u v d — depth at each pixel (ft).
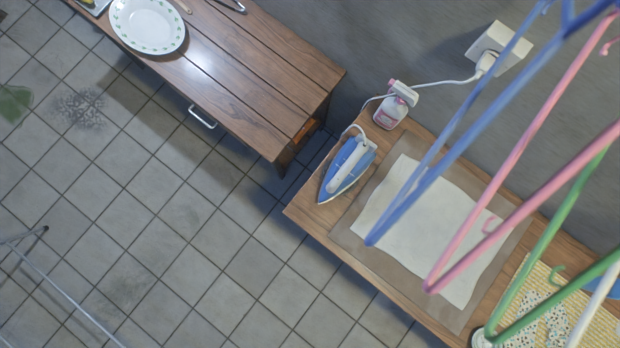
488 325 1.063
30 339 5.631
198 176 6.100
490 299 3.416
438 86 2.936
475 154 3.490
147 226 5.949
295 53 3.863
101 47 6.486
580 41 1.776
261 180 6.099
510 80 2.327
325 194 3.377
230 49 3.863
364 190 3.553
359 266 3.456
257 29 3.907
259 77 3.846
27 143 6.169
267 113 3.744
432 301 3.379
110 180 6.074
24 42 6.488
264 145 3.685
